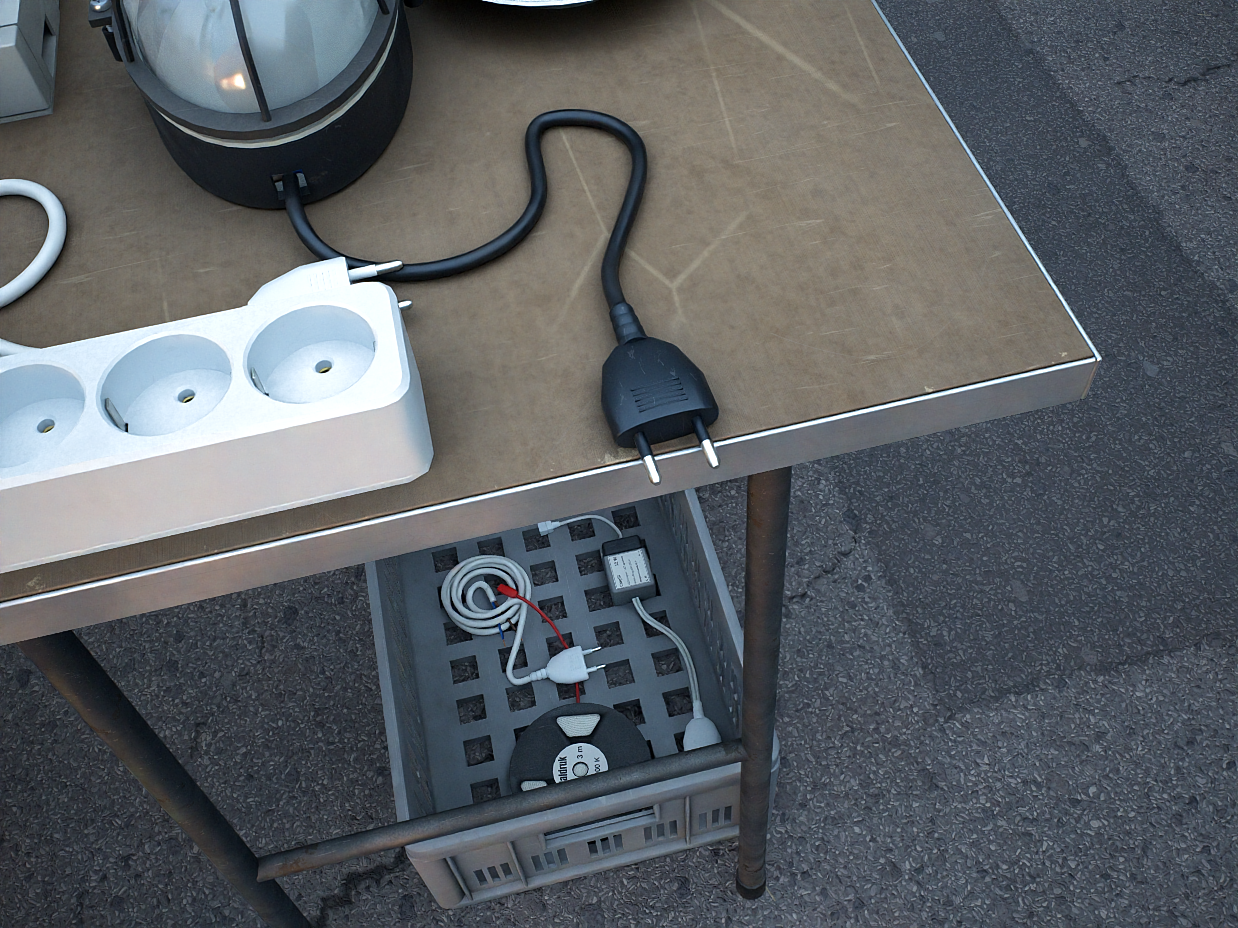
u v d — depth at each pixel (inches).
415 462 14.55
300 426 13.47
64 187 18.43
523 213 17.17
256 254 17.31
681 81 19.11
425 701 44.48
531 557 47.90
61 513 13.71
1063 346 15.46
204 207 17.98
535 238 17.19
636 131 18.45
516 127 18.67
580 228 17.25
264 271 17.10
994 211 16.99
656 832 39.33
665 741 43.03
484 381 15.66
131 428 14.35
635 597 46.08
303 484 14.32
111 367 14.06
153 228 17.77
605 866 40.09
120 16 17.02
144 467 13.41
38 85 19.13
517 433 15.13
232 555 14.34
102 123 19.31
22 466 13.23
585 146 18.31
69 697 22.60
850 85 18.81
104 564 14.32
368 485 14.65
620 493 15.21
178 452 13.34
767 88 18.88
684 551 45.68
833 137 18.11
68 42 20.68
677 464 14.99
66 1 21.43
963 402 15.38
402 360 13.87
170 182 18.36
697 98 18.84
